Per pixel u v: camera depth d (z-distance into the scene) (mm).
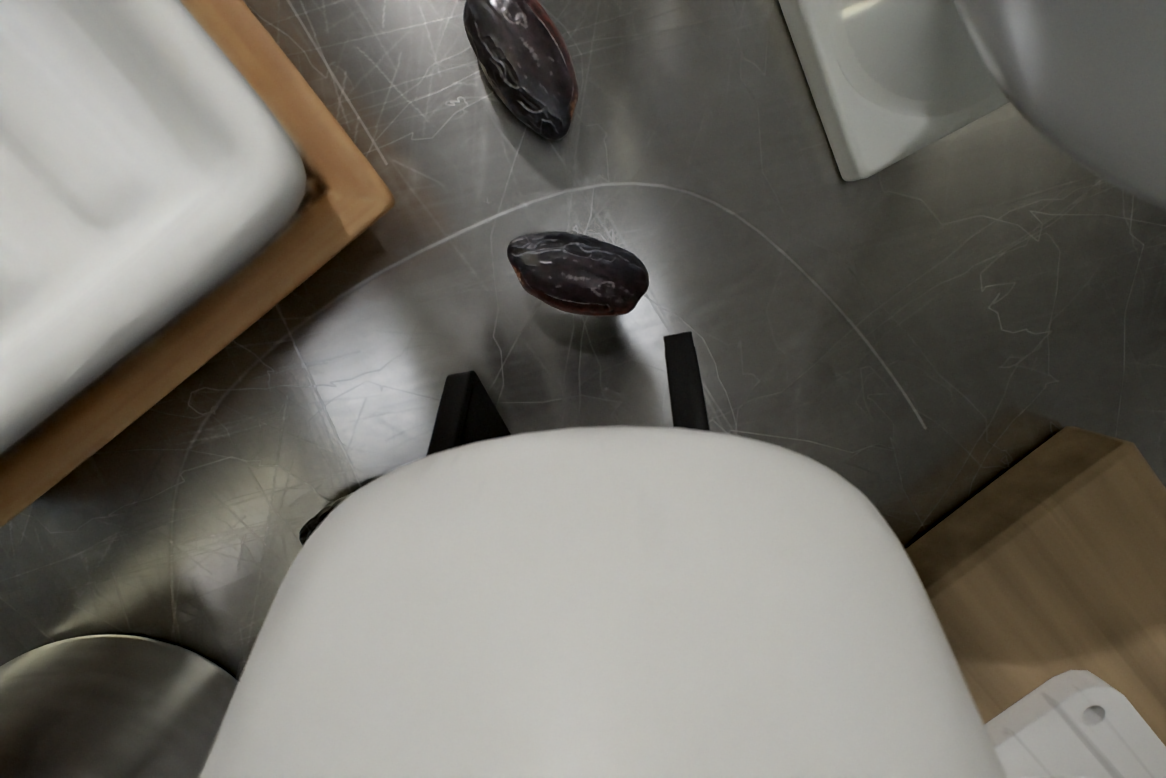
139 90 82
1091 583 124
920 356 126
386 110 108
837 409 128
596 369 122
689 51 109
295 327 117
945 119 108
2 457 83
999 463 134
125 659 122
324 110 74
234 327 80
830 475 54
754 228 117
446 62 107
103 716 109
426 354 119
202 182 87
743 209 116
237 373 118
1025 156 117
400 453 124
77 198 86
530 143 111
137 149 87
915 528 136
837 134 110
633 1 106
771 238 118
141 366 81
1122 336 128
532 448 53
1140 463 118
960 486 134
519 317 119
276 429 121
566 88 100
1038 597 124
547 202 114
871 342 125
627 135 112
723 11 107
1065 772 129
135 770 105
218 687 128
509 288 117
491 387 122
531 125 103
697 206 116
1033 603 124
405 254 114
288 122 74
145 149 87
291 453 123
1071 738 127
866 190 117
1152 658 129
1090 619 126
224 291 79
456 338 119
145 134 87
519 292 118
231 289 79
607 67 108
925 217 119
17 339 91
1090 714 129
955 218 119
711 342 122
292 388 119
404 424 123
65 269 90
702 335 122
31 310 91
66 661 119
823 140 114
